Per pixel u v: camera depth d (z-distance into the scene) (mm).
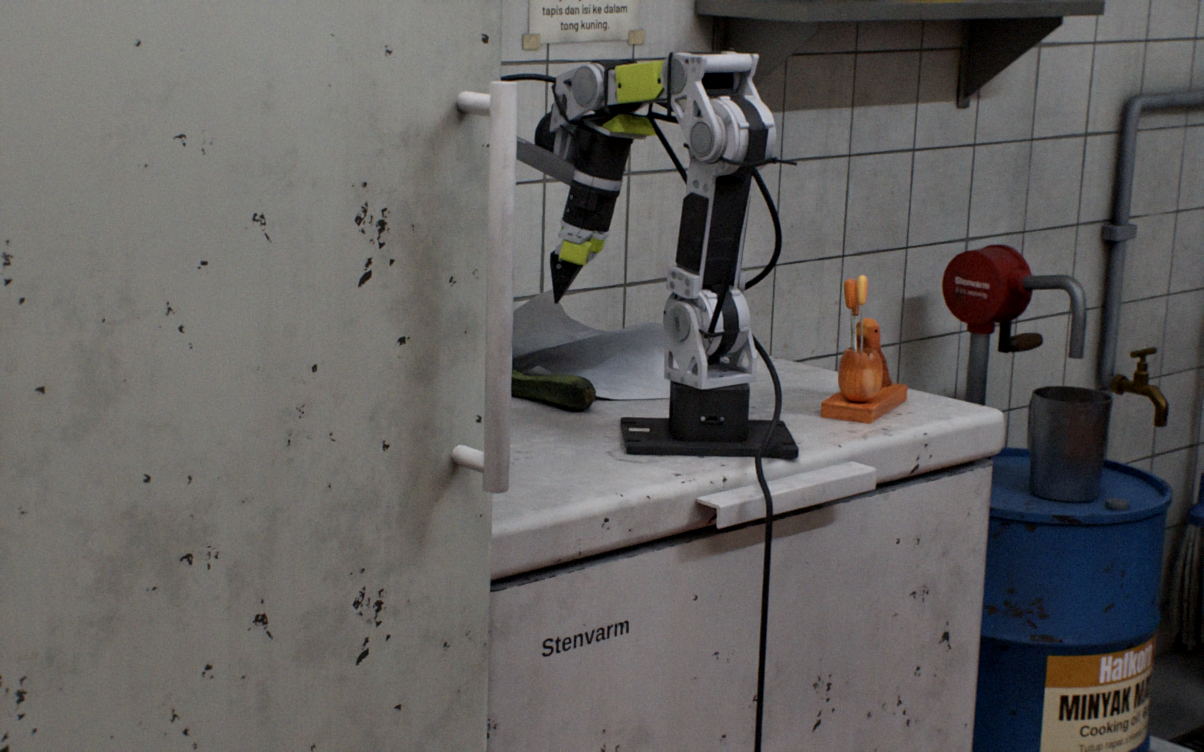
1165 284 3699
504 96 1644
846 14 2674
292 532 1654
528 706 1949
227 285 1568
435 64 1664
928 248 3212
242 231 1568
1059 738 2972
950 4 2816
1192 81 3630
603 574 1985
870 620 2293
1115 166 3520
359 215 1640
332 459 1668
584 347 2533
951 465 2344
